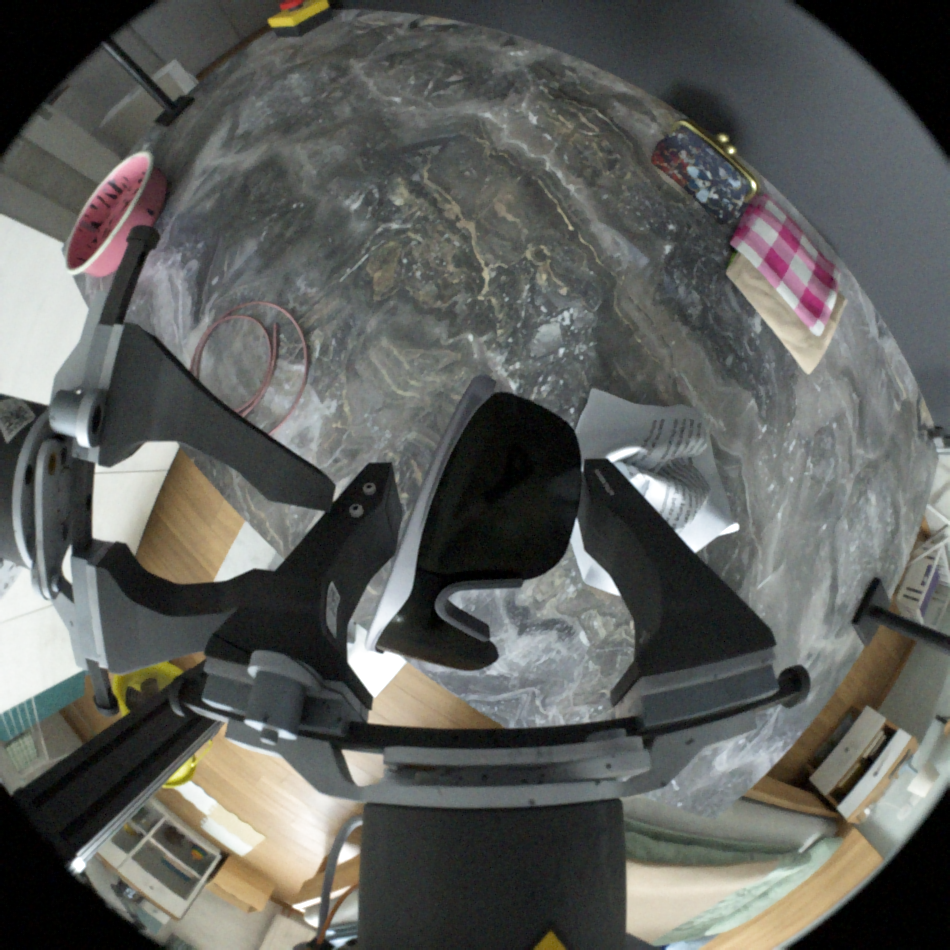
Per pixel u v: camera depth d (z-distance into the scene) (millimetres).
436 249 272
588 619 275
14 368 322
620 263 267
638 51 203
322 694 78
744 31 94
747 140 228
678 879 433
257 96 271
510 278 271
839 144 135
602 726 77
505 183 268
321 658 85
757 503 269
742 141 235
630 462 249
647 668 80
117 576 88
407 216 271
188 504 1115
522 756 58
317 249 274
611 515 119
